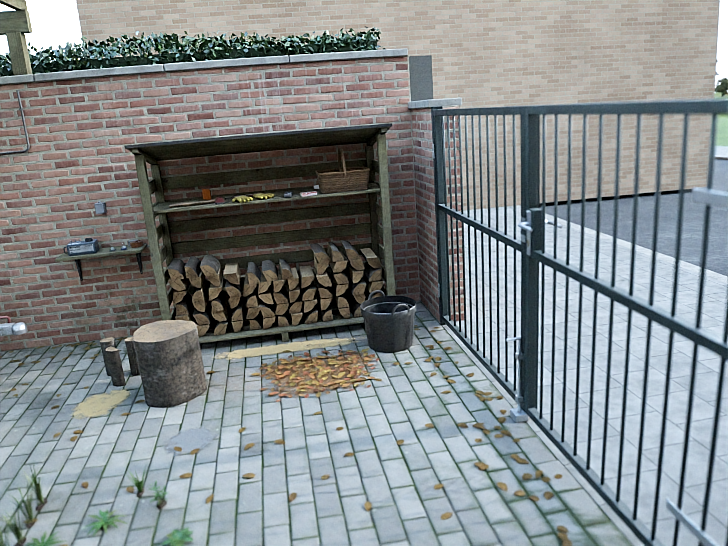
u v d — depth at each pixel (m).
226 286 4.275
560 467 2.638
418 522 2.361
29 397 3.735
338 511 2.462
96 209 4.382
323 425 3.157
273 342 4.379
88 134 4.296
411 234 4.921
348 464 2.792
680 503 1.861
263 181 4.602
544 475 2.591
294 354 4.129
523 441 2.868
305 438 3.050
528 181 2.682
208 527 2.421
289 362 3.971
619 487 2.225
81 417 3.424
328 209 4.726
